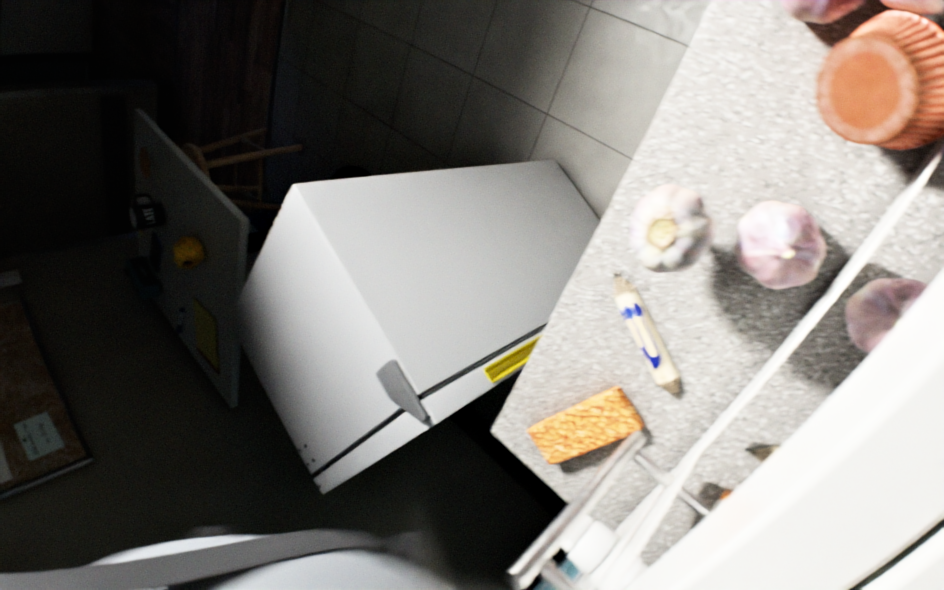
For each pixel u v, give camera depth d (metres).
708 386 0.388
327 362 0.868
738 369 0.369
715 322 0.372
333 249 0.769
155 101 2.921
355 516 1.441
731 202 0.342
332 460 1.005
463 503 1.594
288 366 0.970
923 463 0.091
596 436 0.454
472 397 0.777
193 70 2.720
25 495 1.140
